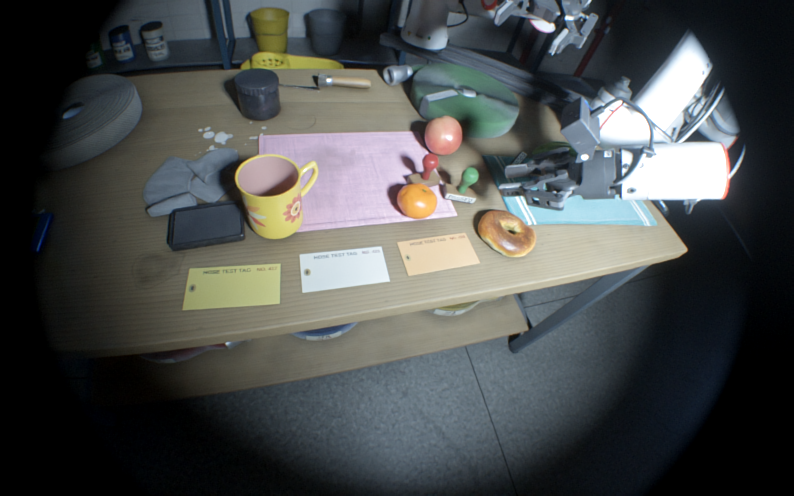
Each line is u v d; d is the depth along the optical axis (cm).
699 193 36.4
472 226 57.8
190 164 53.9
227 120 64.2
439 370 120.1
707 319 156.4
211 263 45.1
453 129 62.7
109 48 194.9
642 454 109.6
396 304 46.2
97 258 42.0
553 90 95.9
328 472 94.6
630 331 143.9
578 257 57.7
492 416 112.8
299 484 91.2
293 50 213.8
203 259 45.2
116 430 87.9
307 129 66.4
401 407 110.1
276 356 96.6
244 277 44.6
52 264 39.7
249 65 146.4
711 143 35.1
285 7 214.1
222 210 49.4
